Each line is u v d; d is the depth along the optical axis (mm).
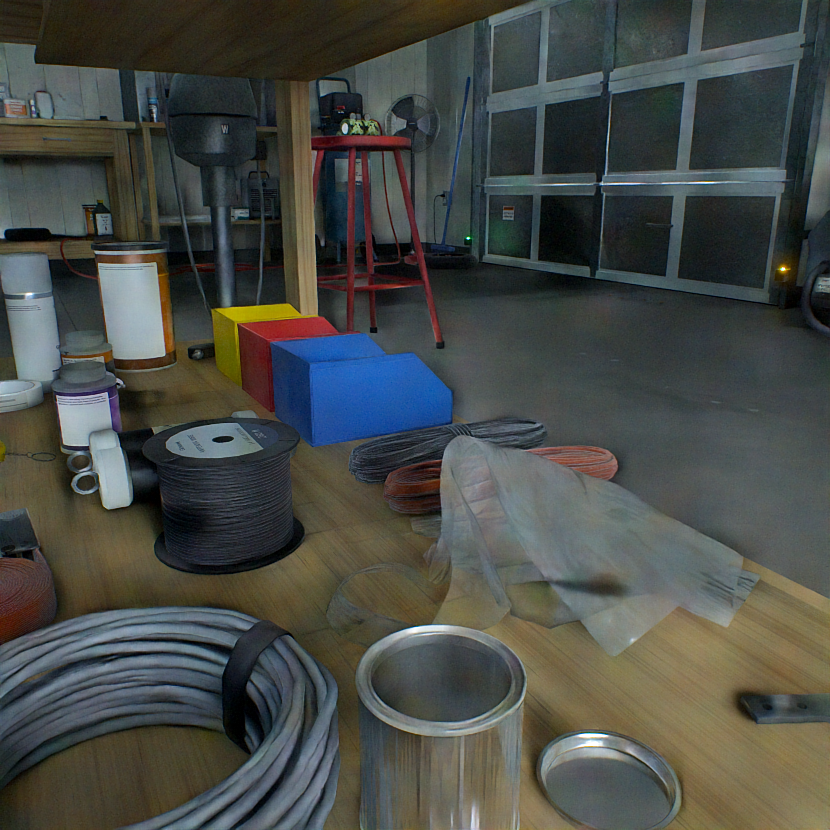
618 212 4119
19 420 964
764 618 514
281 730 324
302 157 1406
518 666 335
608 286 4051
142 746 397
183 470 562
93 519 672
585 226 4371
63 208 4884
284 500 605
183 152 1656
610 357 2327
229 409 1010
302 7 818
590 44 4130
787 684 445
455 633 362
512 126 4854
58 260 4945
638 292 3809
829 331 2581
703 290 3668
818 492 1283
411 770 302
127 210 4550
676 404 1814
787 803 359
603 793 364
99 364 847
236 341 1110
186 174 5184
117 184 4487
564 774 376
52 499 716
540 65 4528
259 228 5518
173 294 3787
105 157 4560
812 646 482
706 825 346
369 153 5270
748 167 3365
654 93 3781
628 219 4060
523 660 468
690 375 2098
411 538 633
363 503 705
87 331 1041
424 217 6129
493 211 5177
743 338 2619
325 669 387
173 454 573
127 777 376
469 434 806
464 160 5508
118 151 4444
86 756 390
